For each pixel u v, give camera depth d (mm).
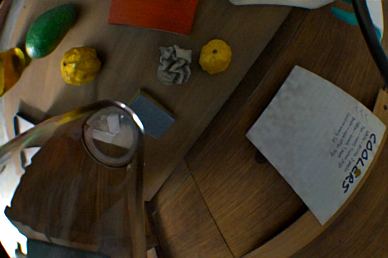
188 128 386
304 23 267
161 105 296
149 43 230
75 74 149
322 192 144
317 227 126
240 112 357
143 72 256
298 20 285
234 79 361
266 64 339
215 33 271
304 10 271
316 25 237
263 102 315
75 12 117
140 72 253
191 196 379
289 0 127
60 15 90
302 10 276
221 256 241
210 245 274
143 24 173
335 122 159
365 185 99
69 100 205
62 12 91
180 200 405
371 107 117
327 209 126
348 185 113
